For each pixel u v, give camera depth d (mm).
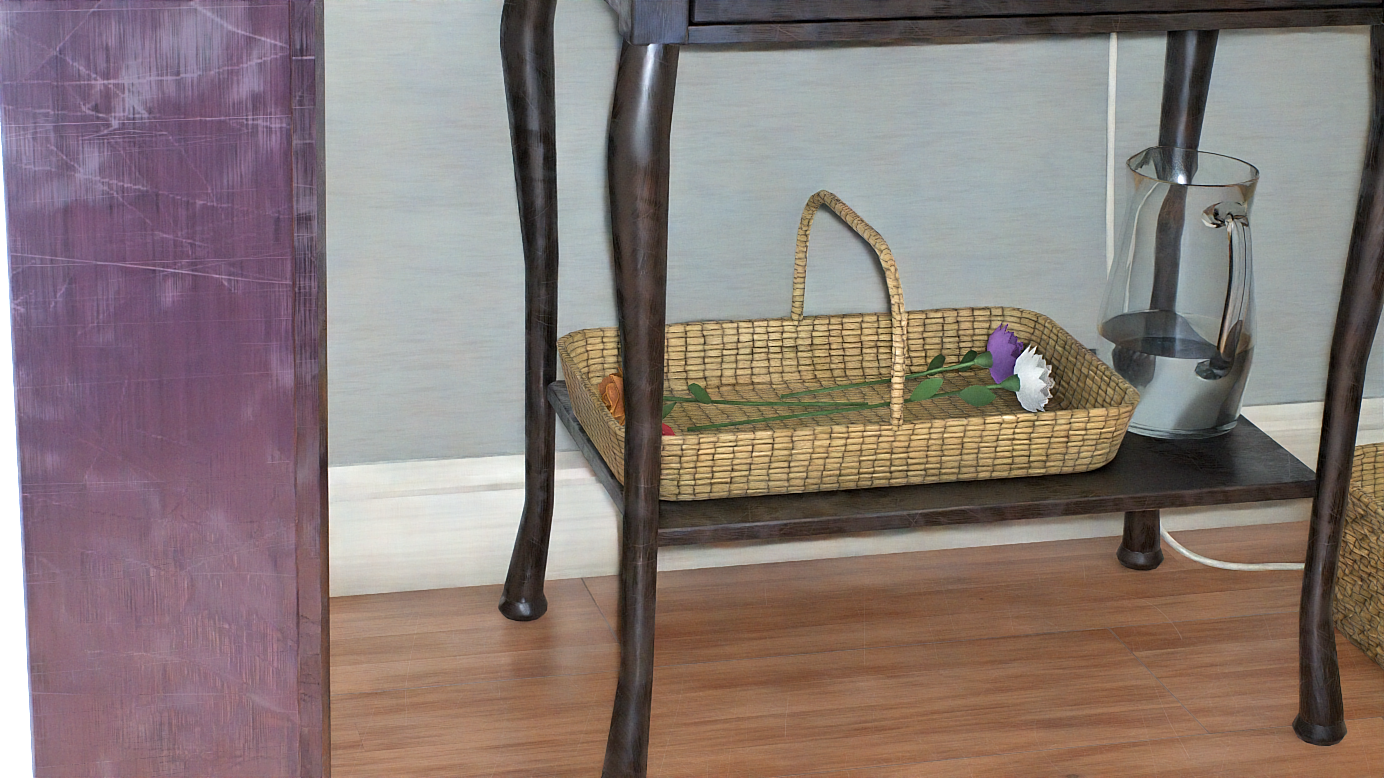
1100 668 2237
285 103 933
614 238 1847
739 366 2202
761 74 2273
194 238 941
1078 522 2477
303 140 952
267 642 998
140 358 950
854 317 2222
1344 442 2052
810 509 1988
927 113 2323
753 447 1977
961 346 2249
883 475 2020
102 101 917
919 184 2343
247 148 935
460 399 2299
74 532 965
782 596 2345
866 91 2302
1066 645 2275
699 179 2289
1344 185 2451
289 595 994
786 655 2238
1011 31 1865
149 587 979
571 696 2157
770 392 2193
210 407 962
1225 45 2374
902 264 2364
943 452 2023
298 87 945
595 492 2342
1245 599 2373
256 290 953
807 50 2276
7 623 982
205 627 990
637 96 1804
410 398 2287
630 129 1807
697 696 2164
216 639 992
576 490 2337
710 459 1973
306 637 1014
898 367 1985
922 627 2297
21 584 979
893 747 2096
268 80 929
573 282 2291
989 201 2365
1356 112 2429
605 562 2367
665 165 1823
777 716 2137
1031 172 2366
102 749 995
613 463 2010
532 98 2132
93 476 960
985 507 2008
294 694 1008
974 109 2333
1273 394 2504
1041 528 2469
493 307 2279
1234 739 2128
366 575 2313
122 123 921
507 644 2239
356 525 2295
